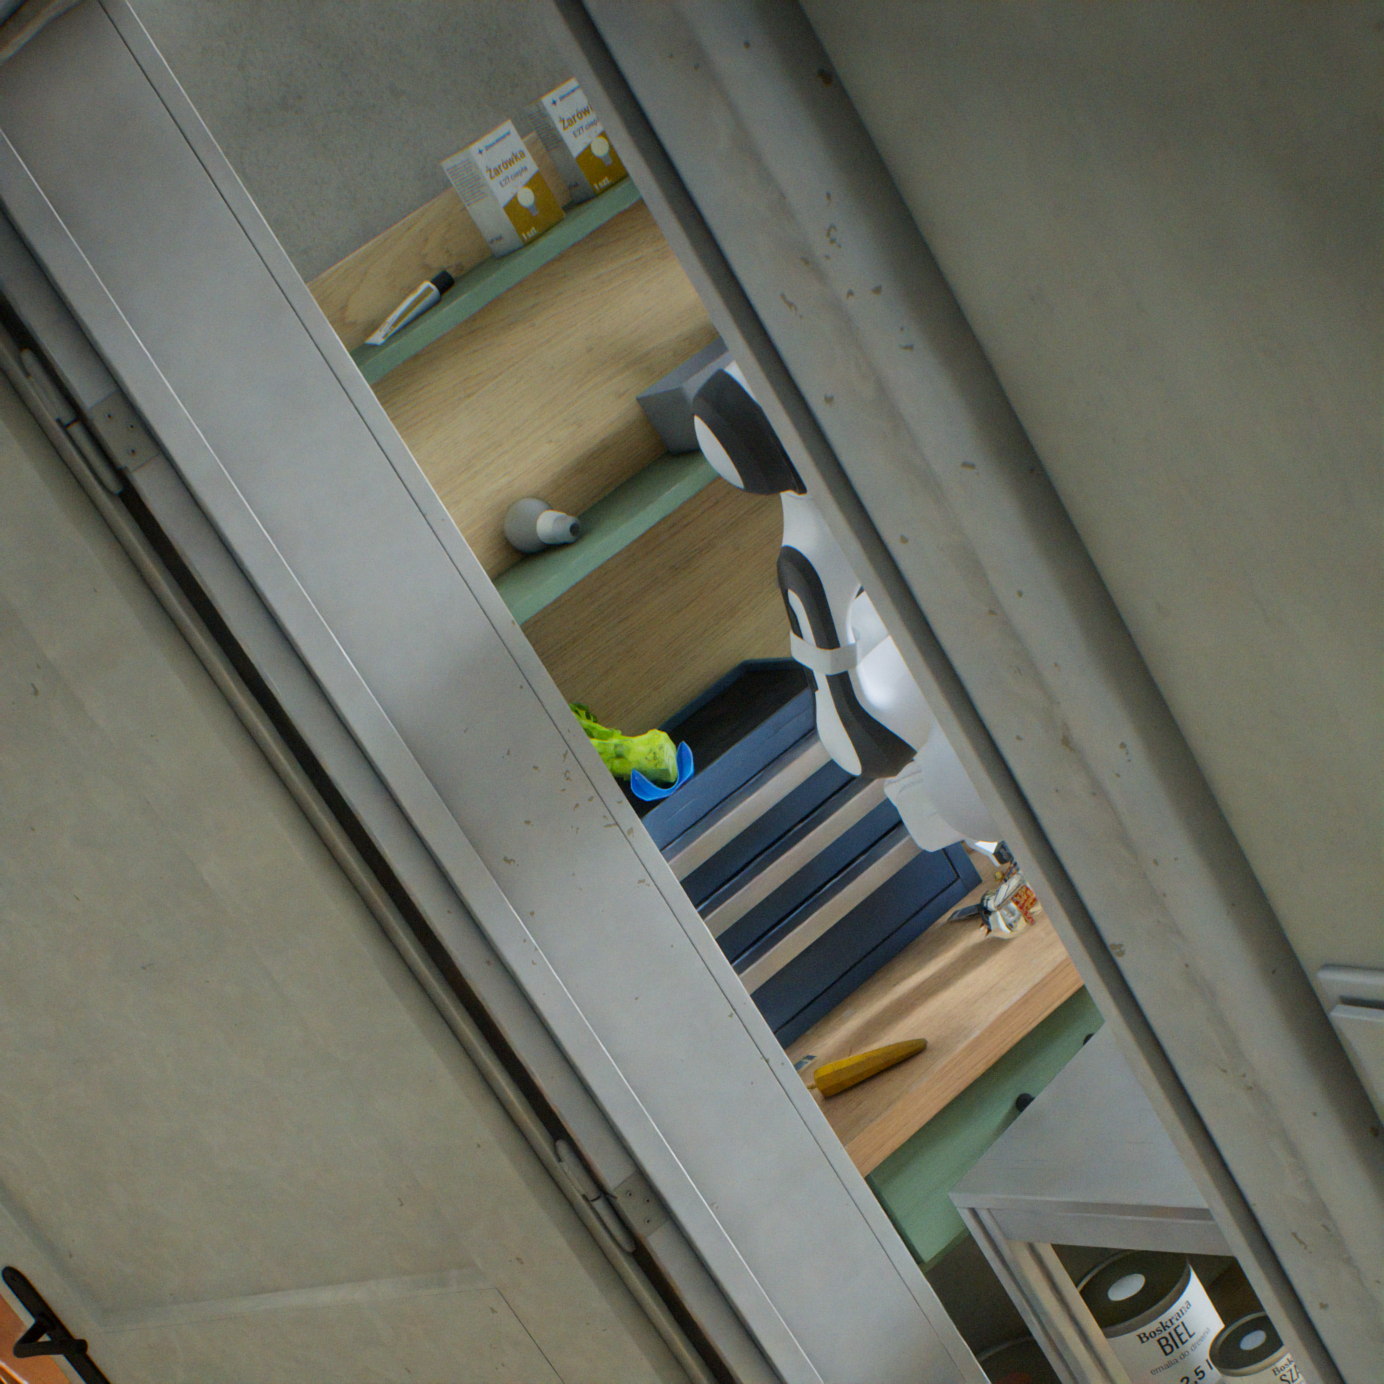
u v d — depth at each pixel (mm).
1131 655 1177
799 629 2329
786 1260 2358
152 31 2670
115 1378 2881
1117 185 983
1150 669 1181
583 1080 2230
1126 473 1098
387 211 2814
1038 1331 2356
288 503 2046
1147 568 1132
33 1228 2776
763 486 2079
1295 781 1152
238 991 2309
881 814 2868
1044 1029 2698
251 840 2136
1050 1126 2300
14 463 1982
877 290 1098
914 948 2893
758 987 2788
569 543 2828
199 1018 2367
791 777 2770
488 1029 2284
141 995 2391
